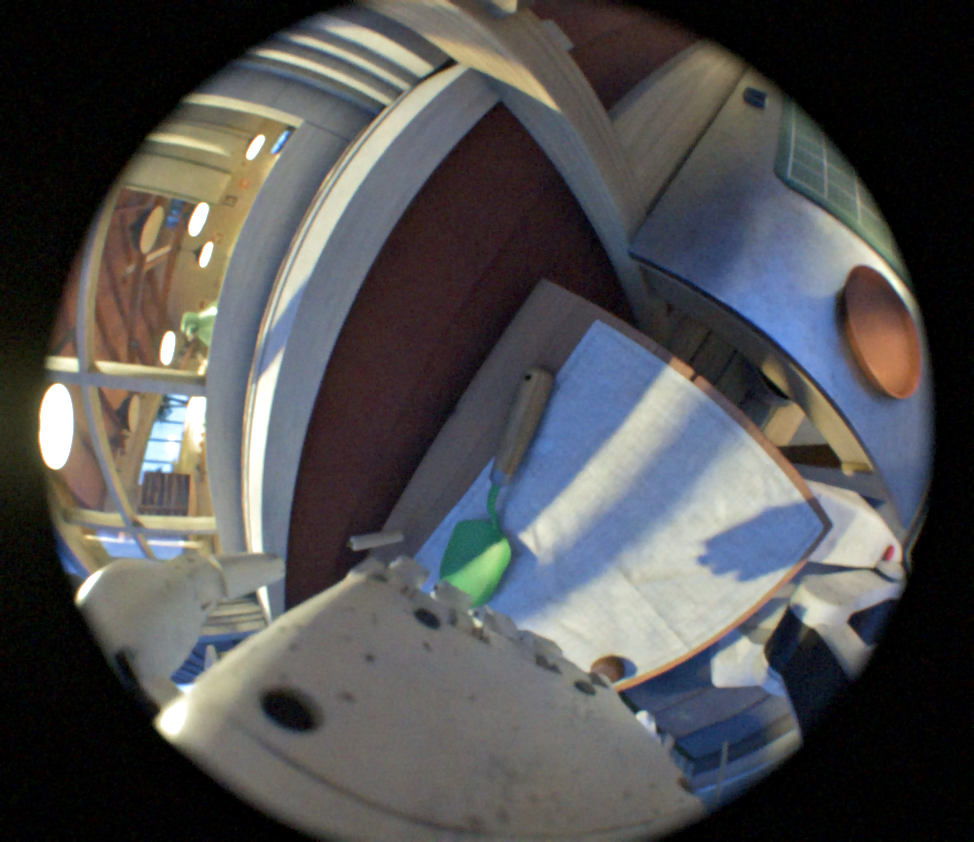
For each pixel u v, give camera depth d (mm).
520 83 70
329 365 216
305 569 411
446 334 287
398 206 125
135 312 866
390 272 201
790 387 172
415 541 365
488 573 262
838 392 86
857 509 165
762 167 87
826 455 169
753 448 140
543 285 265
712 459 161
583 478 228
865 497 243
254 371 215
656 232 187
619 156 126
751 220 121
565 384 245
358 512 403
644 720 110
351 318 210
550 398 253
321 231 123
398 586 58
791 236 95
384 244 174
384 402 290
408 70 69
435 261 215
